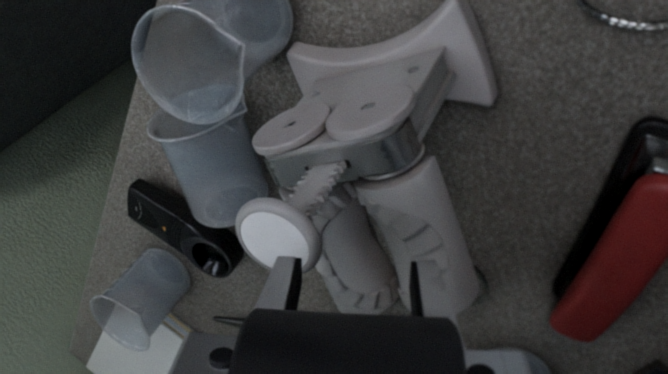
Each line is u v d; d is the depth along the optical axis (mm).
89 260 1075
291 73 391
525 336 385
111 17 1244
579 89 276
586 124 283
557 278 337
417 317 101
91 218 1135
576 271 317
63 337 968
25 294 1004
